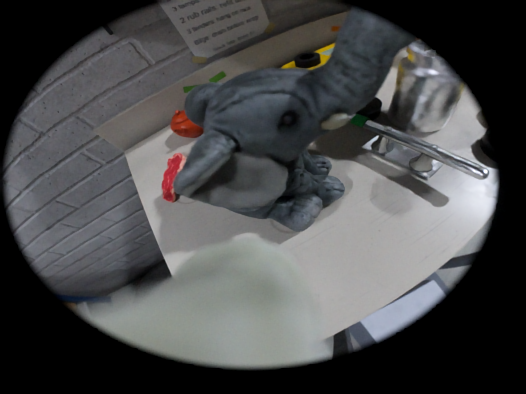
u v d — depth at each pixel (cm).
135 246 95.1
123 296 120.1
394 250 23.0
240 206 20.4
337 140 34.8
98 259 89.0
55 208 57.5
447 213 23.2
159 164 45.4
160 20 35.2
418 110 26.8
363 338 65.5
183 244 32.0
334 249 25.2
